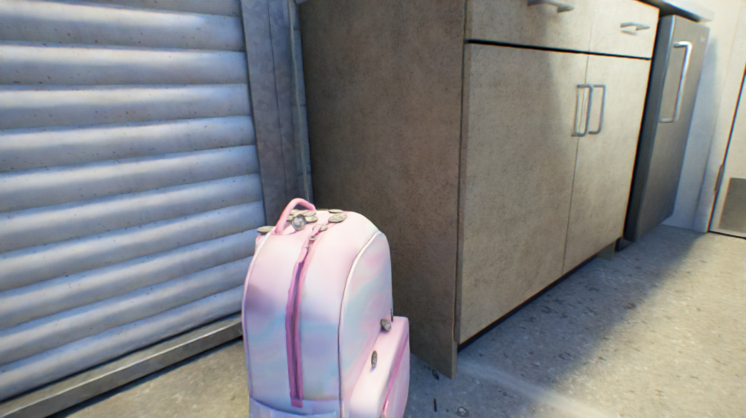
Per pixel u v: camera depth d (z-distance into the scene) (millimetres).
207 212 963
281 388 532
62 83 738
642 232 1457
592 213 1191
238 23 912
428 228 836
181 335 975
